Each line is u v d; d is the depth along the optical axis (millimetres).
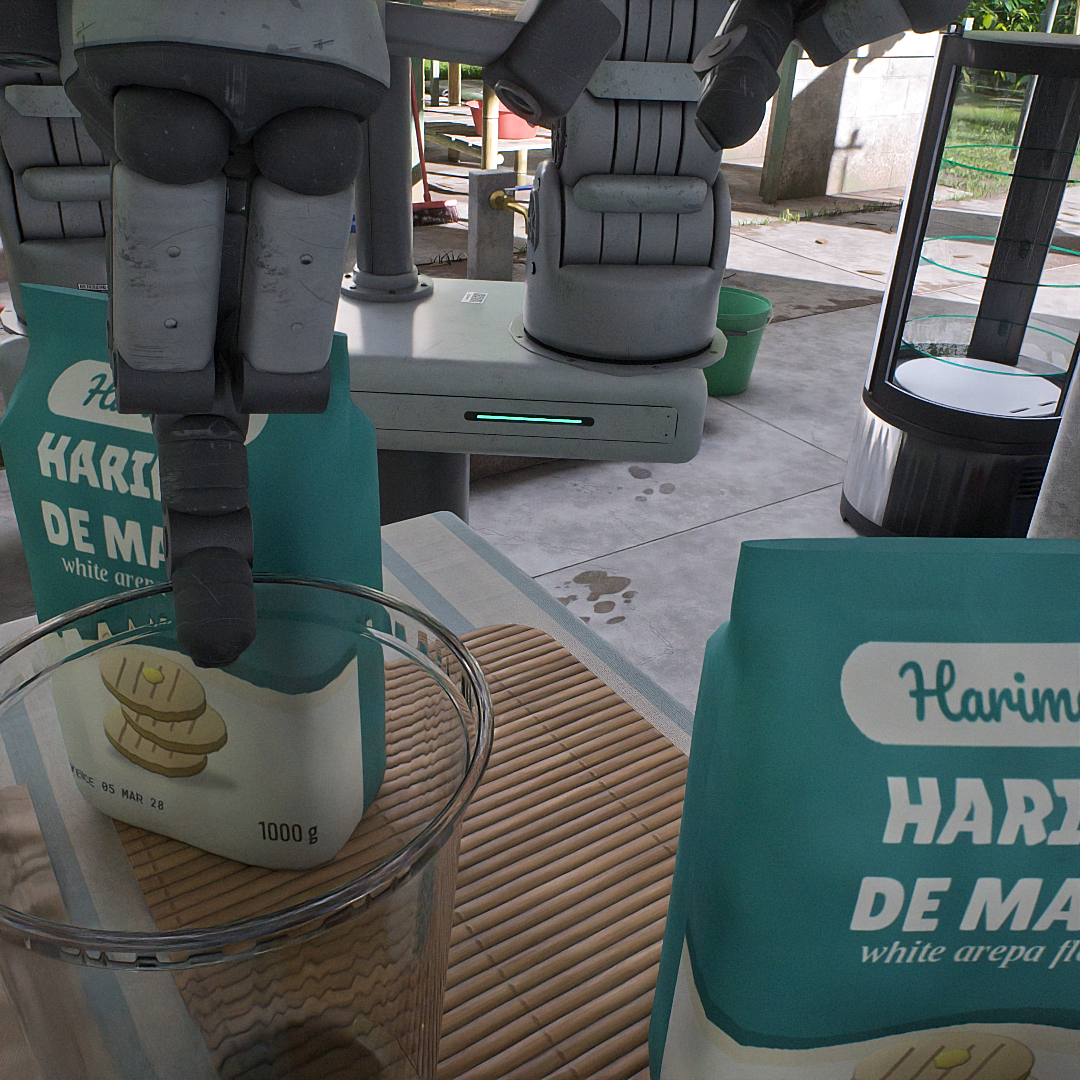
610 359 848
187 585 239
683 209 813
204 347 201
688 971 255
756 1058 235
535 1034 323
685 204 810
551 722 454
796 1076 236
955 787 200
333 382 309
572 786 420
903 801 199
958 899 210
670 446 850
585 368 832
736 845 218
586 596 2159
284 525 305
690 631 2064
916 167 2110
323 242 192
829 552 205
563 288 826
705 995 240
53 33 188
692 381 830
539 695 469
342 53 174
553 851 389
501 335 891
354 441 322
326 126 179
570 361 838
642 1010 332
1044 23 6813
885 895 209
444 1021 326
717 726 227
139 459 309
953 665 210
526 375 829
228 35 165
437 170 6042
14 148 772
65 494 321
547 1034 324
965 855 204
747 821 212
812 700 206
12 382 838
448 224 4908
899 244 2186
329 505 316
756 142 6842
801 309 3983
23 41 186
